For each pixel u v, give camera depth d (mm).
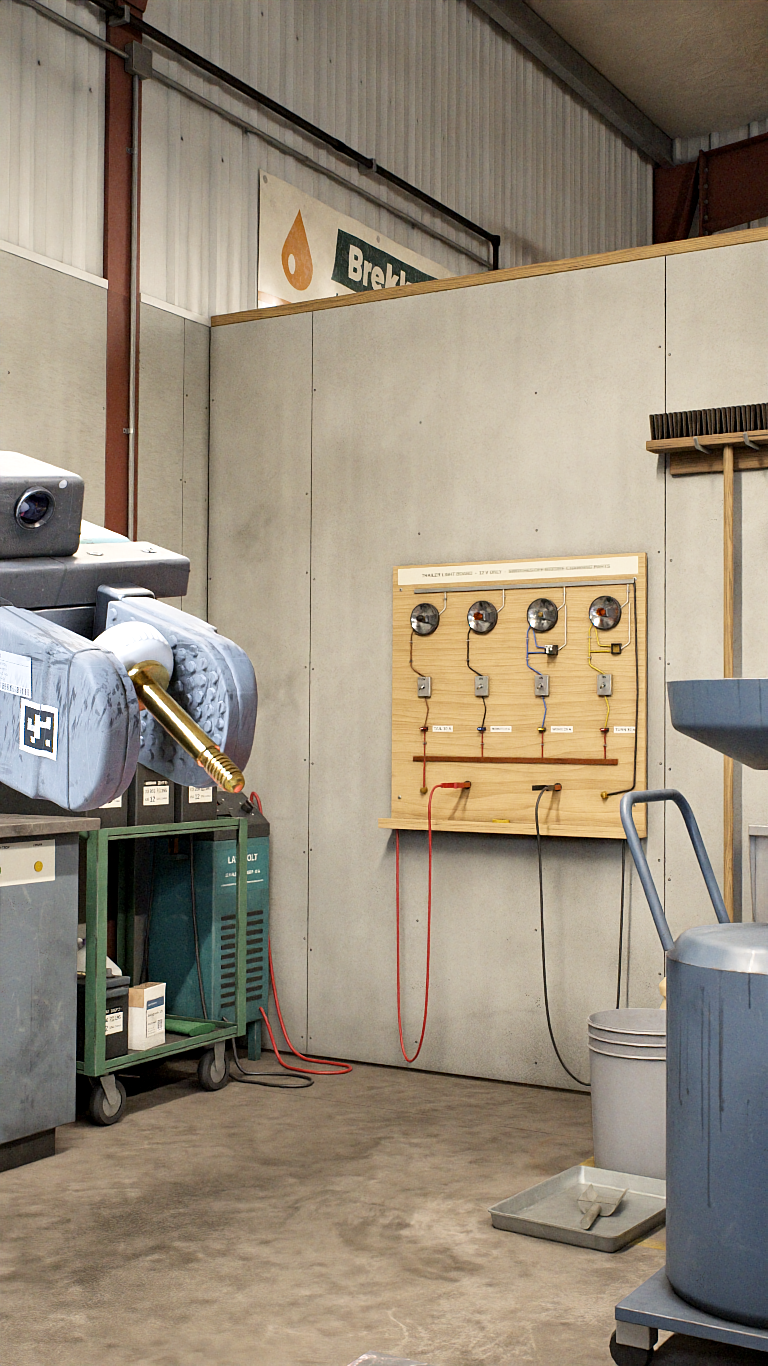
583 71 7985
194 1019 4733
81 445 4778
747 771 4342
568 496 4643
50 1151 3879
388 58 6403
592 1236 3196
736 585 4373
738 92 8433
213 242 5379
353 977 4977
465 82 6991
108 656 358
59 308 4700
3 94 4532
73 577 406
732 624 4302
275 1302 2895
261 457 5218
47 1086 3815
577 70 7919
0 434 4482
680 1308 2560
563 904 4614
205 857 4828
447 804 4786
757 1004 2486
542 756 4624
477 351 4814
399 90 6517
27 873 3762
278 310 5200
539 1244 3235
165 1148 3952
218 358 5322
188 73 5280
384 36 6396
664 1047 3647
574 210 8065
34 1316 2819
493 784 4708
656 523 4500
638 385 4540
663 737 4470
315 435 5111
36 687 361
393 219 6458
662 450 4411
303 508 5126
